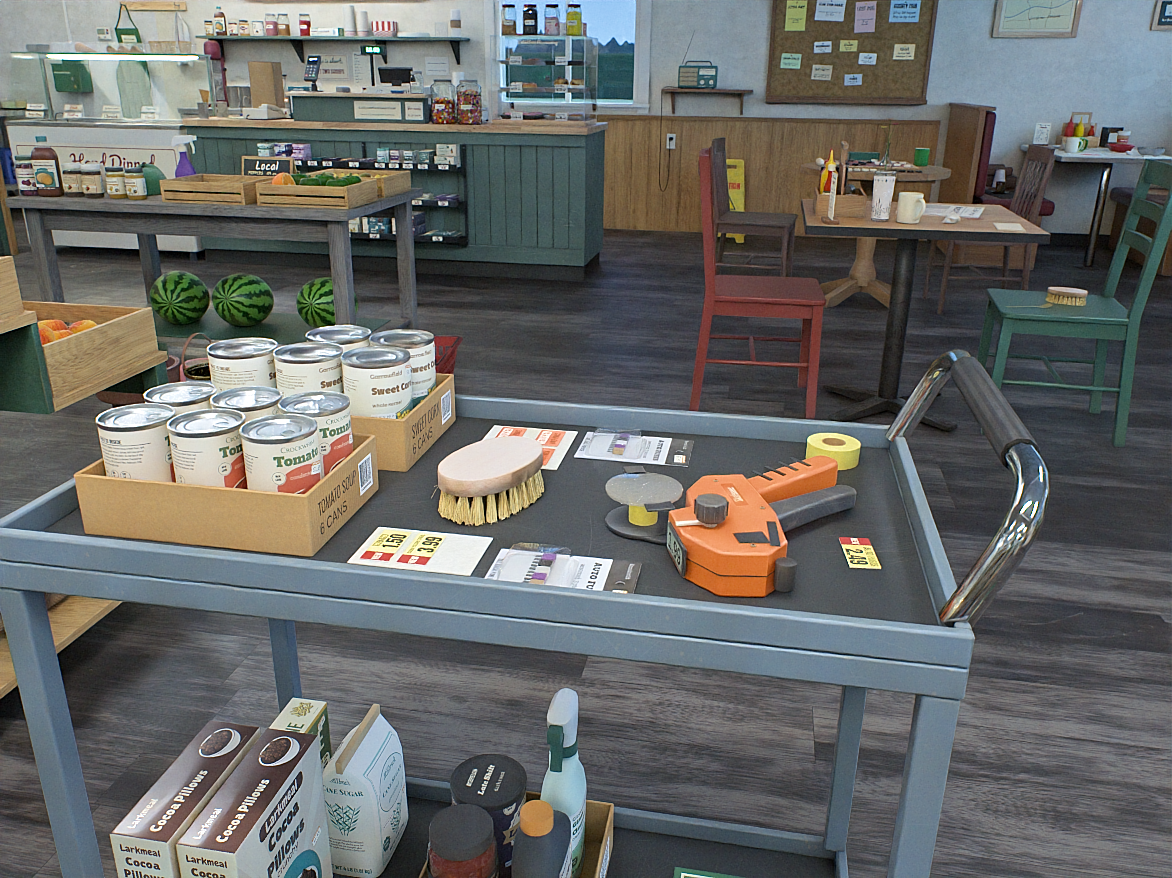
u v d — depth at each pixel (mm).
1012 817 1673
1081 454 3302
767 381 4057
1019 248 6481
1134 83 7001
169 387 970
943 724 725
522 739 1853
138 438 858
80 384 1953
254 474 843
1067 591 2415
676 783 1743
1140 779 1768
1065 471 3157
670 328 4895
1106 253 7167
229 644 2150
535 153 5762
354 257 6226
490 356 4372
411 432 1037
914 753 739
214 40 8028
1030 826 1653
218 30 7966
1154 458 3275
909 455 1028
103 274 6026
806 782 1749
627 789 1727
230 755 1103
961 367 946
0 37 8512
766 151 7626
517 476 924
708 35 7423
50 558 831
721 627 730
